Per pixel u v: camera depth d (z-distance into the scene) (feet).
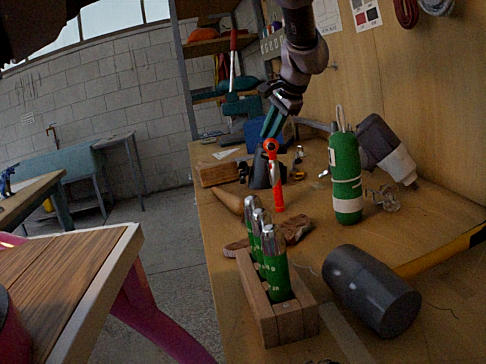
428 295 1.229
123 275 1.057
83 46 11.298
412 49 2.183
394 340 1.052
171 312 5.913
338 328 1.197
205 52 7.698
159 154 13.221
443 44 1.817
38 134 11.964
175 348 1.418
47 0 0.480
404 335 1.059
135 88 12.285
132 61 11.944
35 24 0.493
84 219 11.891
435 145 2.248
